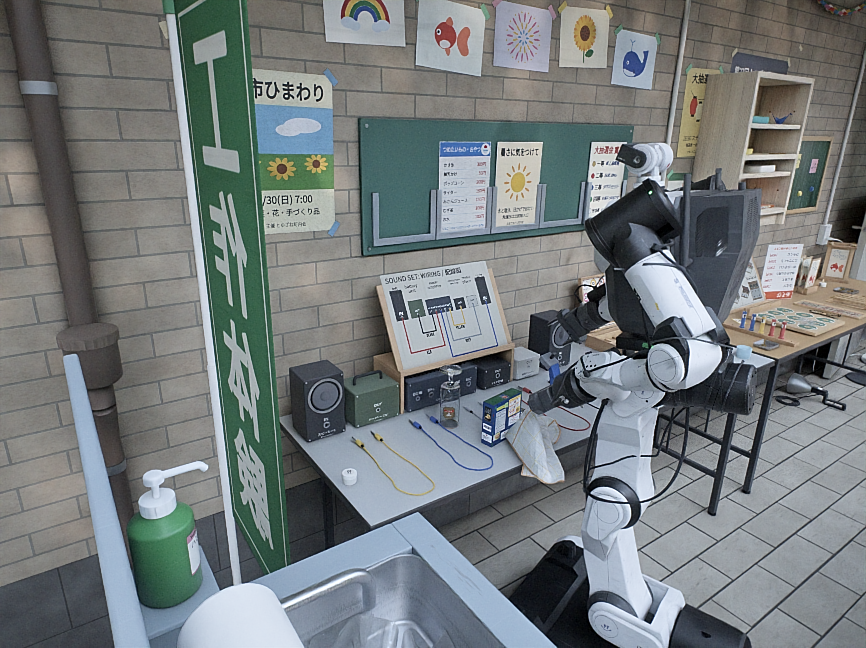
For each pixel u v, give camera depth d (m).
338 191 1.655
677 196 1.157
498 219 2.008
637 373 1.132
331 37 1.518
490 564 2.114
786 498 2.528
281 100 1.492
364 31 1.566
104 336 1.224
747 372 1.211
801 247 2.968
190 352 1.541
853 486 2.622
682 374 0.993
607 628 1.513
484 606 0.855
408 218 1.800
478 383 1.923
